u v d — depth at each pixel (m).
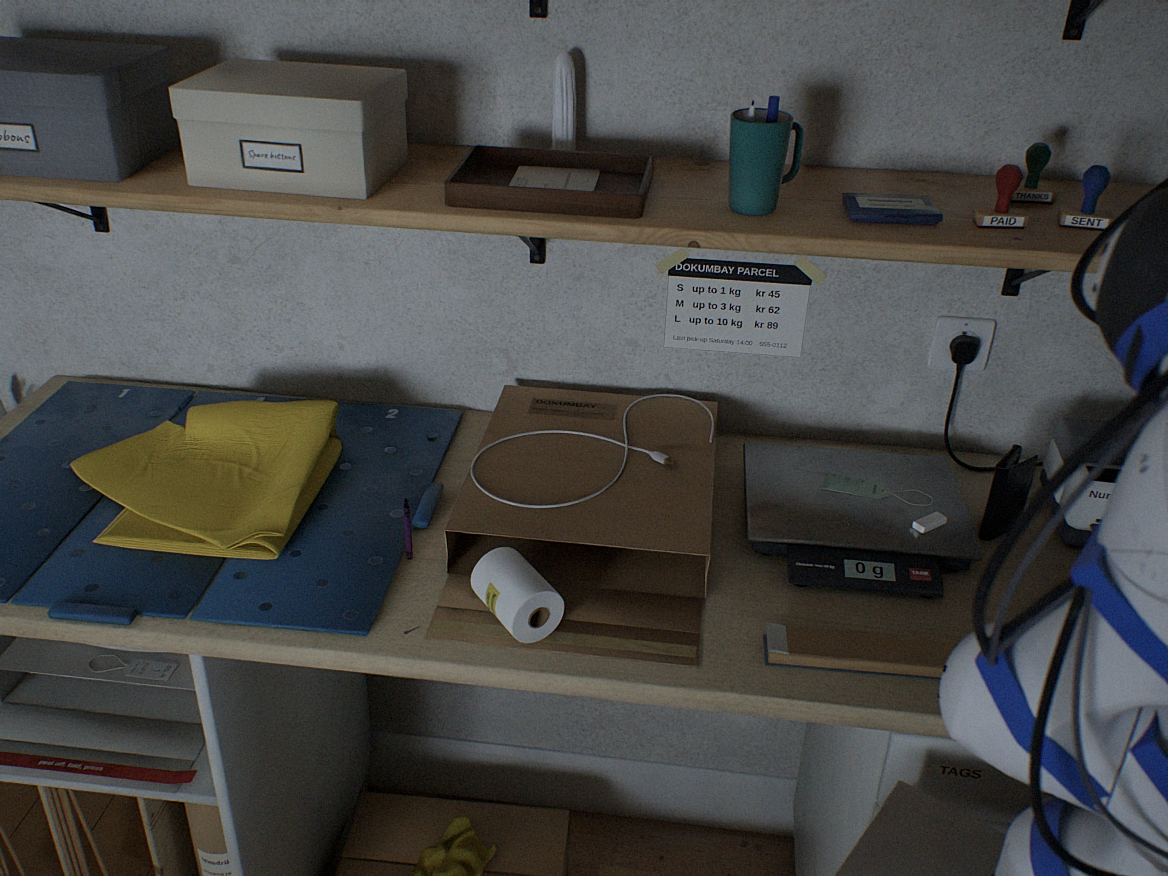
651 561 1.446
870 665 1.267
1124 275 0.645
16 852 1.693
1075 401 1.651
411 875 1.876
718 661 1.283
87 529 1.466
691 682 1.252
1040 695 0.747
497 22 1.490
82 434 1.679
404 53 1.527
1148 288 0.634
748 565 1.445
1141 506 0.629
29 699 1.650
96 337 1.822
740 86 1.489
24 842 1.711
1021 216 1.302
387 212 1.326
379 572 1.398
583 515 1.416
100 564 1.401
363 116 1.302
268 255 1.707
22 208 1.723
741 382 1.707
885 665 1.265
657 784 2.137
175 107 1.332
